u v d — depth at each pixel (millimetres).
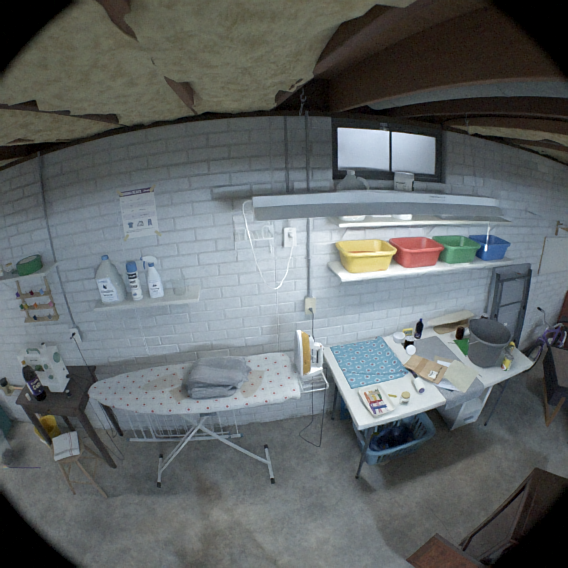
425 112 1389
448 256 1861
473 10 459
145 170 1549
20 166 1327
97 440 1730
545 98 630
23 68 284
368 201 1211
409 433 2207
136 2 247
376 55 1042
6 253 1508
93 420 2186
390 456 1939
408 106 1529
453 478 1724
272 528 1549
